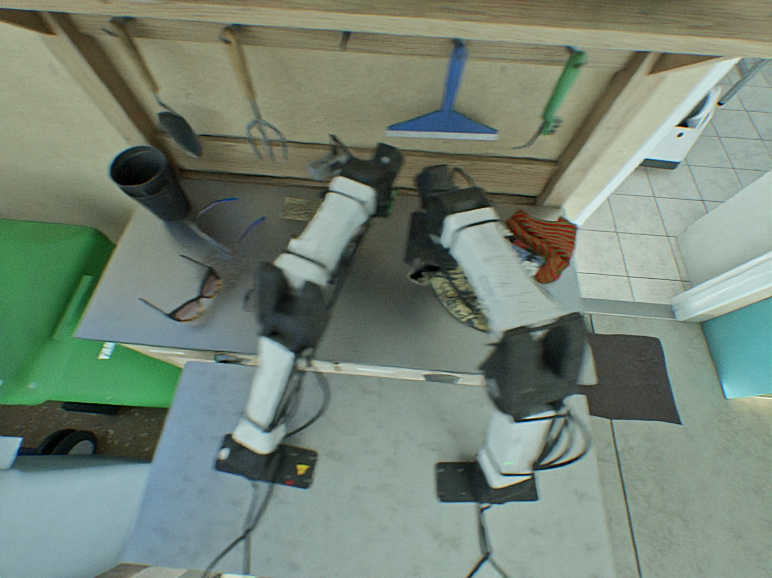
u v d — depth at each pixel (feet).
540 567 1.971
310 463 2.151
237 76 2.139
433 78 2.326
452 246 1.487
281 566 1.955
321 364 2.740
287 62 2.312
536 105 2.441
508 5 1.385
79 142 3.160
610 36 1.337
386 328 2.581
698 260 5.911
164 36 2.127
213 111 2.723
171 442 2.220
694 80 2.193
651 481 4.720
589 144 2.453
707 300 5.216
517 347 1.070
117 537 3.546
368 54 2.219
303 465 2.145
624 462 4.816
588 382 2.431
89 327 2.550
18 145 3.265
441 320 2.614
